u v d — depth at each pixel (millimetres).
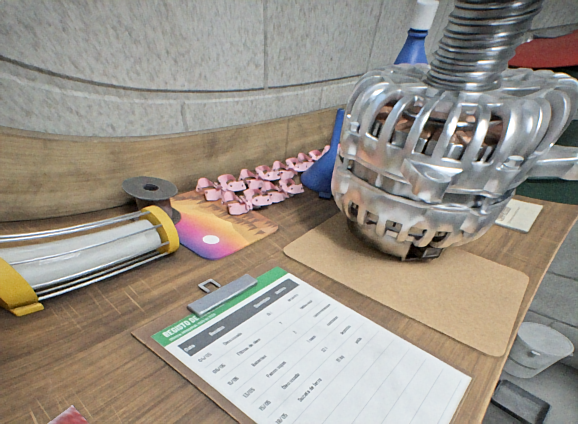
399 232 460
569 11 1311
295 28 661
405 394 343
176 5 502
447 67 423
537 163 431
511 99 398
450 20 420
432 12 655
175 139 538
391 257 538
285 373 338
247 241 506
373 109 407
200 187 569
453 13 422
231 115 618
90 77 456
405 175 396
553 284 1607
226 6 551
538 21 1337
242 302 405
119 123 489
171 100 527
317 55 730
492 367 396
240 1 565
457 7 416
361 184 450
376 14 838
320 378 340
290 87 703
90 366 315
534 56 1013
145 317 369
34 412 280
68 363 315
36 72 430
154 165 531
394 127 398
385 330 409
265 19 606
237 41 577
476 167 392
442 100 390
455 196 420
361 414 317
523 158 405
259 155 698
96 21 451
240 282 421
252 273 452
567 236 1499
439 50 434
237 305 400
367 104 423
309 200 649
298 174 732
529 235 666
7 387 293
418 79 452
